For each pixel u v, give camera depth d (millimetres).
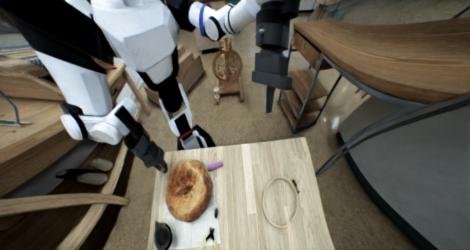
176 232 441
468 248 944
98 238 1156
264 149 585
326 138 1576
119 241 1124
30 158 815
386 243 1055
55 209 1097
